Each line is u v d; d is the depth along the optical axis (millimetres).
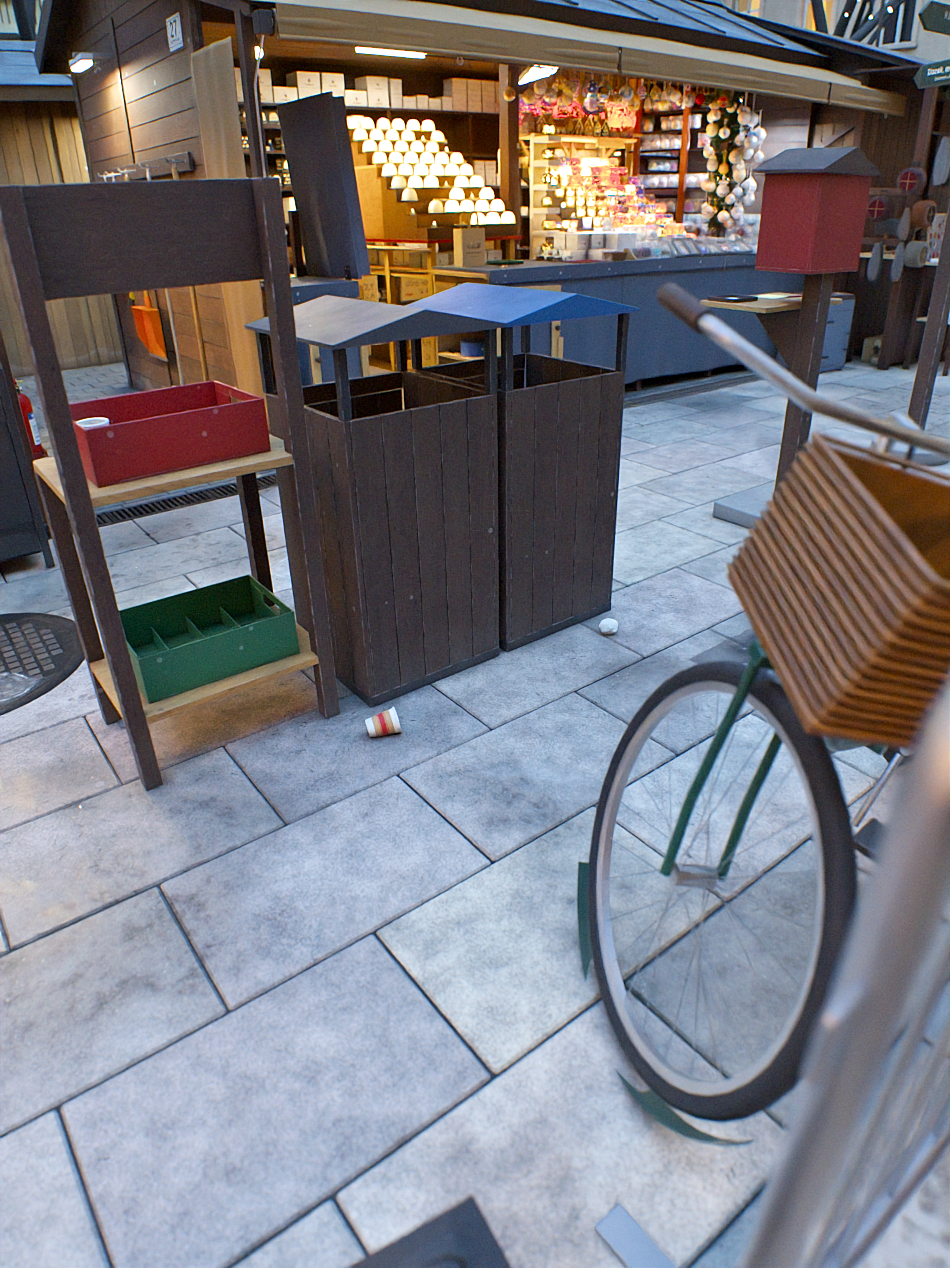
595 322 5313
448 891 1648
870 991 397
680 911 1589
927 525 970
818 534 840
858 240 2986
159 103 4296
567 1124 1215
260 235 1654
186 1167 1158
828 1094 442
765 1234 531
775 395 5694
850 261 3002
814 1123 459
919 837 349
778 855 1717
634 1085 1269
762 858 1711
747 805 1214
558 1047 1332
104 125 5132
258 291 3921
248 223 1642
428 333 1896
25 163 6375
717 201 6478
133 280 1549
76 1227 1078
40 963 1487
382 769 2006
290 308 1720
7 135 6222
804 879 1654
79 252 1472
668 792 1910
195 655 1942
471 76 7187
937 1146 996
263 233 1640
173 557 3230
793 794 1893
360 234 4087
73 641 2614
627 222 6289
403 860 1727
